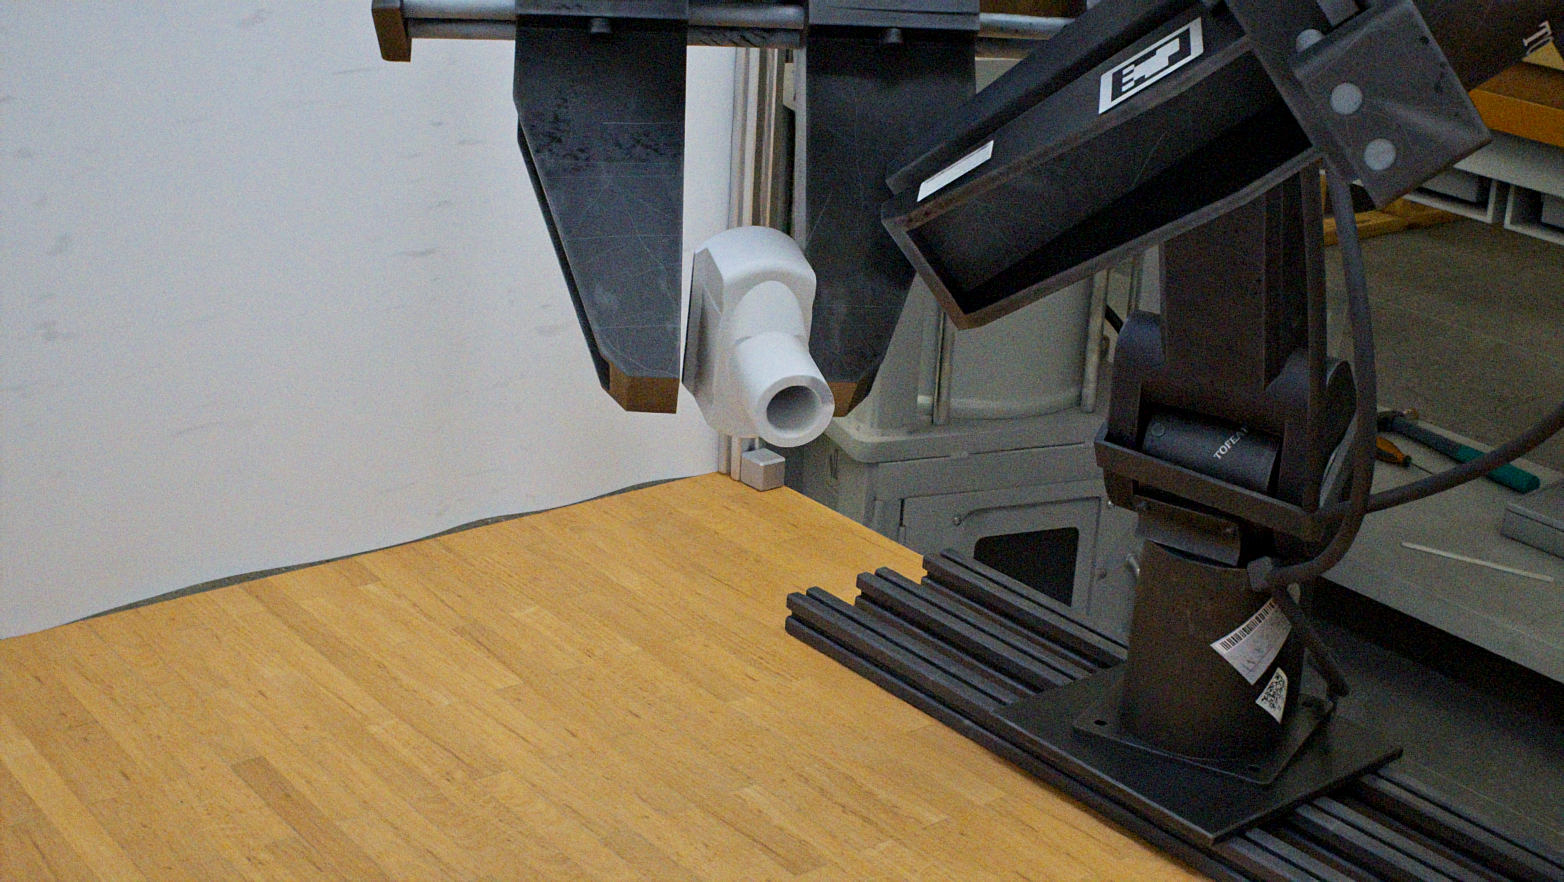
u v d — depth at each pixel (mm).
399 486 1113
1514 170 2596
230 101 991
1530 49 356
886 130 420
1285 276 795
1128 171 377
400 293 1078
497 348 1131
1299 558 845
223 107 990
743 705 973
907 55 425
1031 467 2560
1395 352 4567
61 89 933
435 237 1083
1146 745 890
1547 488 3058
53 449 981
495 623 1040
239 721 932
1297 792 864
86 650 986
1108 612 2680
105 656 982
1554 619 2746
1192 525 859
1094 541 2644
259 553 1079
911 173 399
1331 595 3335
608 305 407
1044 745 898
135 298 992
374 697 961
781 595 1087
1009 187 380
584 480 1189
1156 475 852
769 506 1198
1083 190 379
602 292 408
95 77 944
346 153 1033
